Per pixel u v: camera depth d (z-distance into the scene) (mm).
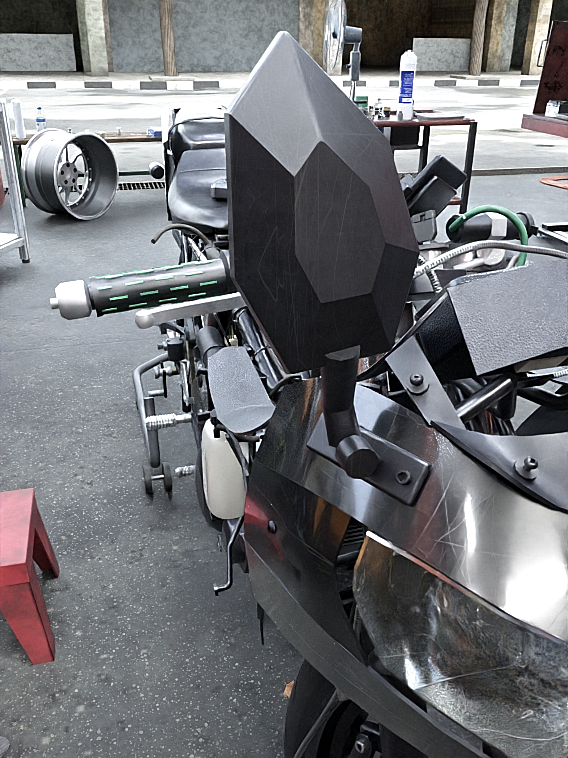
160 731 1247
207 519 1257
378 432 461
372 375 526
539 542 415
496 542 418
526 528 418
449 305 509
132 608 1512
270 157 349
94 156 4734
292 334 384
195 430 1475
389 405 461
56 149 4344
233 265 375
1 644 1419
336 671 526
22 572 1297
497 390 487
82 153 4724
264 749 1217
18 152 5050
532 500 422
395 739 695
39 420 2238
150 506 1838
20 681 1339
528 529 418
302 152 346
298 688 912
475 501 426
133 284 597
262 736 1240
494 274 506
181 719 1269
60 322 2993
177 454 2066
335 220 359
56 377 2517
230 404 740
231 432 672
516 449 433
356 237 365
